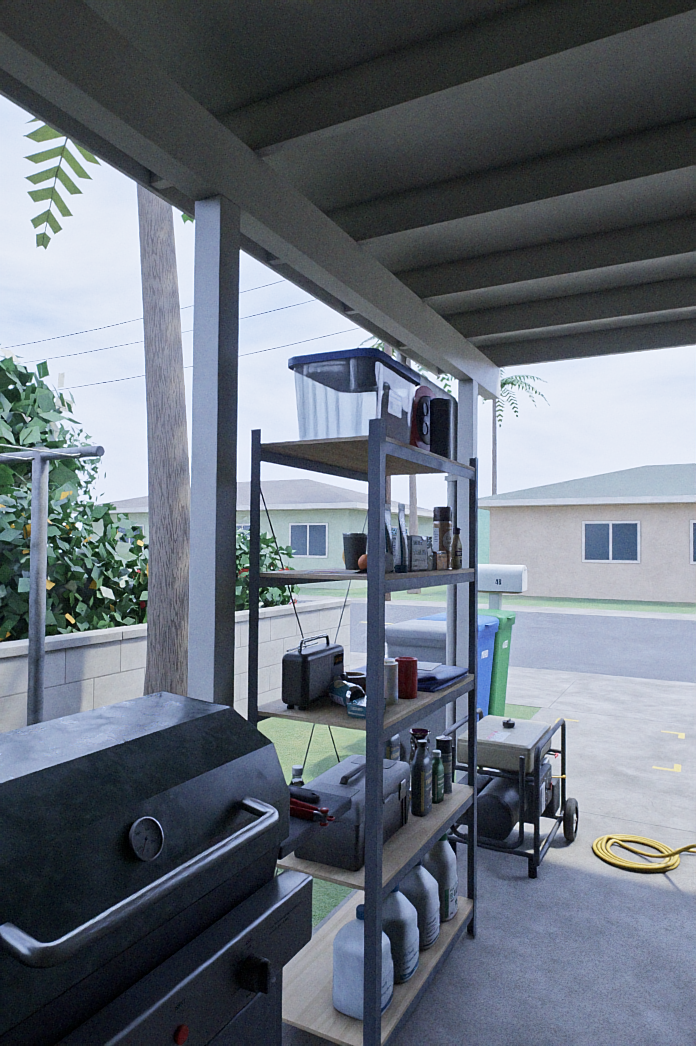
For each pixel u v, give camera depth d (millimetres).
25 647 3514
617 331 3895
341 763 2110
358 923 1860
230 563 1834
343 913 2320
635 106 1940
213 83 1860
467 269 2977
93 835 807
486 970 2207
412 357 4020
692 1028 1948
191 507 1821
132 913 734
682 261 2981
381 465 1720
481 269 2947
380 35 1680
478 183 2293
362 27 1655
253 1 1579
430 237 2773
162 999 799
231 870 995
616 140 2090
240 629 5164
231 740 1102
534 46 1567
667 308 3187
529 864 2833
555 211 2549
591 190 2132
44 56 1322
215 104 1949
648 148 2046
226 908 1001
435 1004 2040
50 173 5663
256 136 1933
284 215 2076
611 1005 2043
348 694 1874
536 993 2095
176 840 904
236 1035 991
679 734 5045
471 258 2970
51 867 750
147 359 3968
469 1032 1924
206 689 1781
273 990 1076
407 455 1878
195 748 1039
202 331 1819
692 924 2489
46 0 1326
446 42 1669
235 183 1860
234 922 962
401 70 1725
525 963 2246
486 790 2991
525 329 3497
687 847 2810
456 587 3815
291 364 1916
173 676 3708
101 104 1447
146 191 4112
